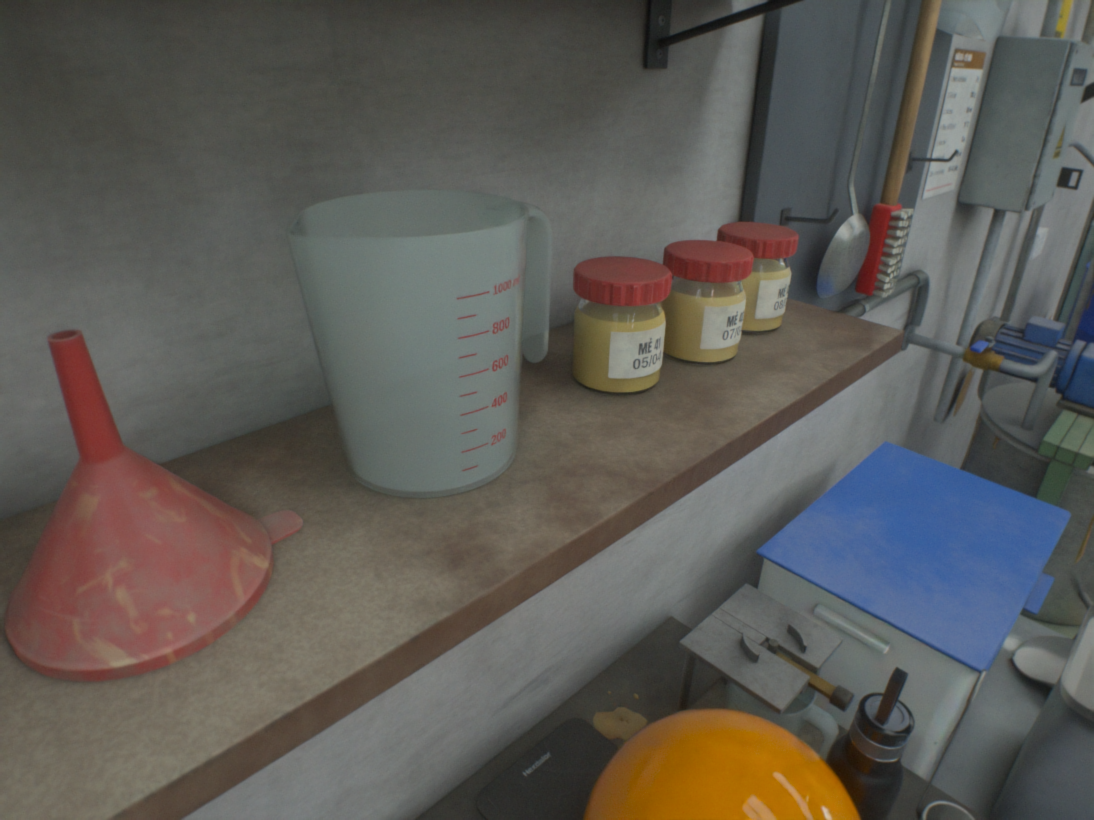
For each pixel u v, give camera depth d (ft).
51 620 0.862
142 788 0.732
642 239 2.162
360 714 2.011
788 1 1.583
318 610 0.985
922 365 4.981
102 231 1.132
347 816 2.135
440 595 1.018
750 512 3.582
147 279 1.209
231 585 0.962
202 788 0.775
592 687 2.931
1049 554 3.092
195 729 0.803
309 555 1.093
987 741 3.138
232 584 0.964
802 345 1.904
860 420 4.366
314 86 1.296
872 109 2.840
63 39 0.999
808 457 3.914
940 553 3.089
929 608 2.775
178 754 0.772
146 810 0.730
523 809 2.379
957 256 4.689
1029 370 3.912
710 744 1.762
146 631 0.875
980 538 3.185
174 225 1.210
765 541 3.897
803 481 3.996
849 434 4.304
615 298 1.477
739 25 2.130
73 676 0.851
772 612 2.568
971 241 4.820
